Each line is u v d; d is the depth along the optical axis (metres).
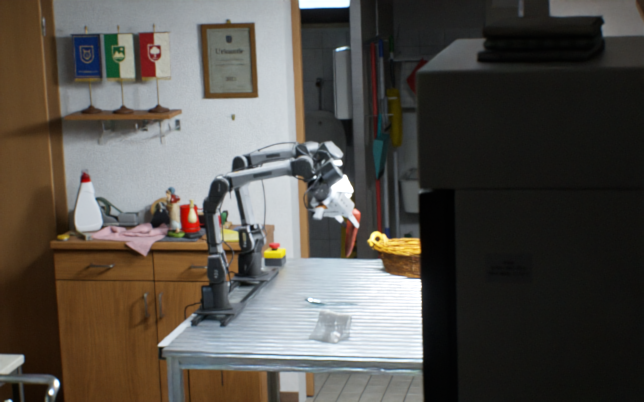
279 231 6.208
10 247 6.433
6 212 6.404
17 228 6.408
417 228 8.803
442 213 2.139
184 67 6.148
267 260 5.319
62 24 6.217
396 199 8.182
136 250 5.919
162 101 6.197
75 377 6.119
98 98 6.251
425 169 2.131
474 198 2.126
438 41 8.555
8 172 6.364
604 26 5.774
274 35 6.044
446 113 2.109
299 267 5.286
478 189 2.125
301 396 6.393
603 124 2.068
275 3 6.017
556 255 2.118
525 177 2.105
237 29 6.057
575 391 2.153
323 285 5.001
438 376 2.190
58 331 6.467
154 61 6.082
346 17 8.742
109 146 6.284
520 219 2.118
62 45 6.235
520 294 2.140
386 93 8.301
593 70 2.056
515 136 2.096
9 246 6.433
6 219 6.410
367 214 7.524
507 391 2.173
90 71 6.146
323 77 8.734
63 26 6.218
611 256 2.103
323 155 4.783
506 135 2.098
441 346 2.180
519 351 2.158
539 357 2.153
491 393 2.179
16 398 4.320
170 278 5.946
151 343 6.020
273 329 4.468
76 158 6.325
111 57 6.093
